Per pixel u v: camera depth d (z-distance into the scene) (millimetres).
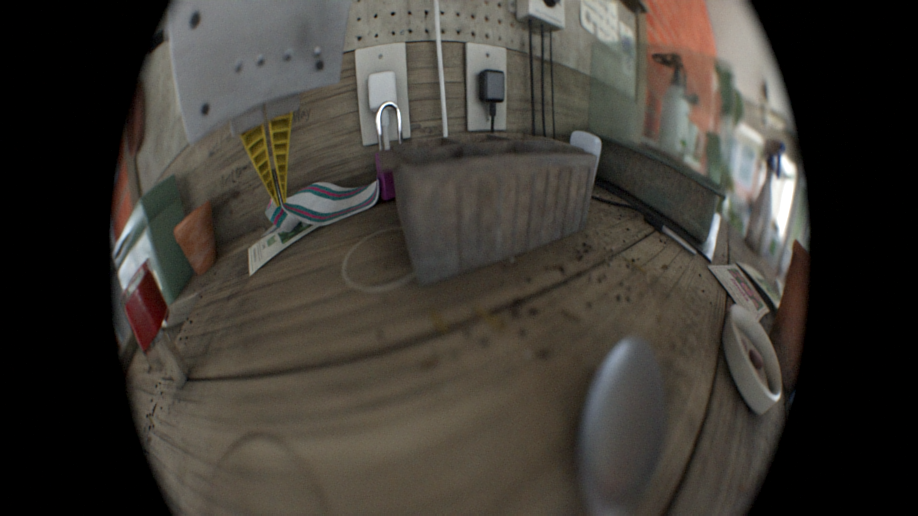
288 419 56
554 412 64
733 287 75
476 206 111
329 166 246
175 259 91
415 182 91
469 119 284
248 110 68
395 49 209
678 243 142
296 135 208
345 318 101
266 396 60
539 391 71
